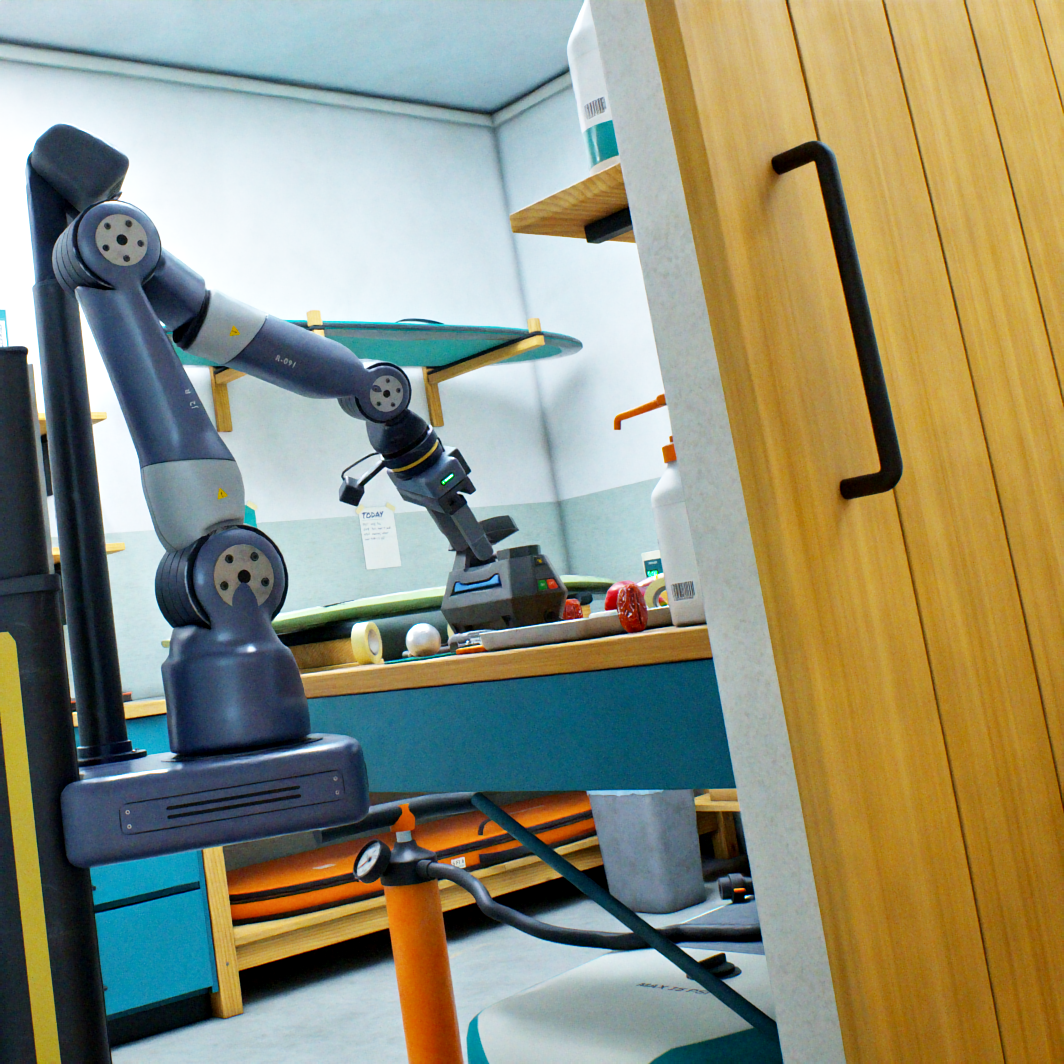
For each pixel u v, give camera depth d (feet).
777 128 3.676
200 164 15.657
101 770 4.574
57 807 4.237
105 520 13.929
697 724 4.291
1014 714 3.673
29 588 4.353
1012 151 4.432
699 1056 4.641
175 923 11.196
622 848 13.226
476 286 17.660
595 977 5.776
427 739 5.316
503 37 16.194
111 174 5.254
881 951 3.134
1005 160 4.395
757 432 3.335
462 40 16.123
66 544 5.127
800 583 3.275
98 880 10.919
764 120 3.650
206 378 15.019
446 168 17.862
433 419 16.630
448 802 7.350
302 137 16.608
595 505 17.066
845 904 3.121
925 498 3.664
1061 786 3.730
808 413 3.452
